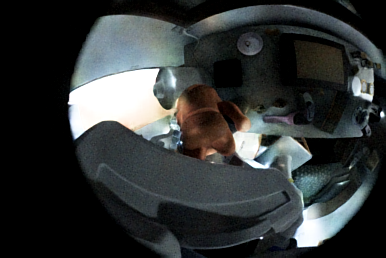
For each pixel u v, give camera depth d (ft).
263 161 2.297
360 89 0.380
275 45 0.936
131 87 3.180
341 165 1.736
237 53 1.158
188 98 0.492
